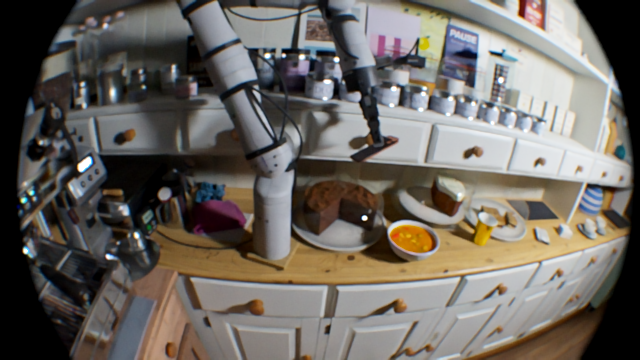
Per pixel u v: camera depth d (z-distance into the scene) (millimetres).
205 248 734
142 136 655
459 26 812
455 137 732
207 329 828
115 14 615
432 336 958
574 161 810
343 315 787
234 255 733
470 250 826
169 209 760
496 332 1071
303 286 719
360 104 555
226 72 491
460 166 792
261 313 704
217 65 484
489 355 1209
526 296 960
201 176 1024
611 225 997
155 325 480
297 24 796
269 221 657
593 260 888
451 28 811
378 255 791
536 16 626
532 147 764
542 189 1201
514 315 1018
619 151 934
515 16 569
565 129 942
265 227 666
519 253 808
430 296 785
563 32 656
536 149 769
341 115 688
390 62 546
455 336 1000
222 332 836
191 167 933
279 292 715
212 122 663
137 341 421
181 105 637
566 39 667
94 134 635
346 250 777
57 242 377
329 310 794
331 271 721
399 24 803
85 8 471
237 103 520
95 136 642
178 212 777
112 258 443
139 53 763
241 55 499
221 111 655
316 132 700
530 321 1114
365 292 740
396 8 783
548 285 944
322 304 755
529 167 802
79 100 587
